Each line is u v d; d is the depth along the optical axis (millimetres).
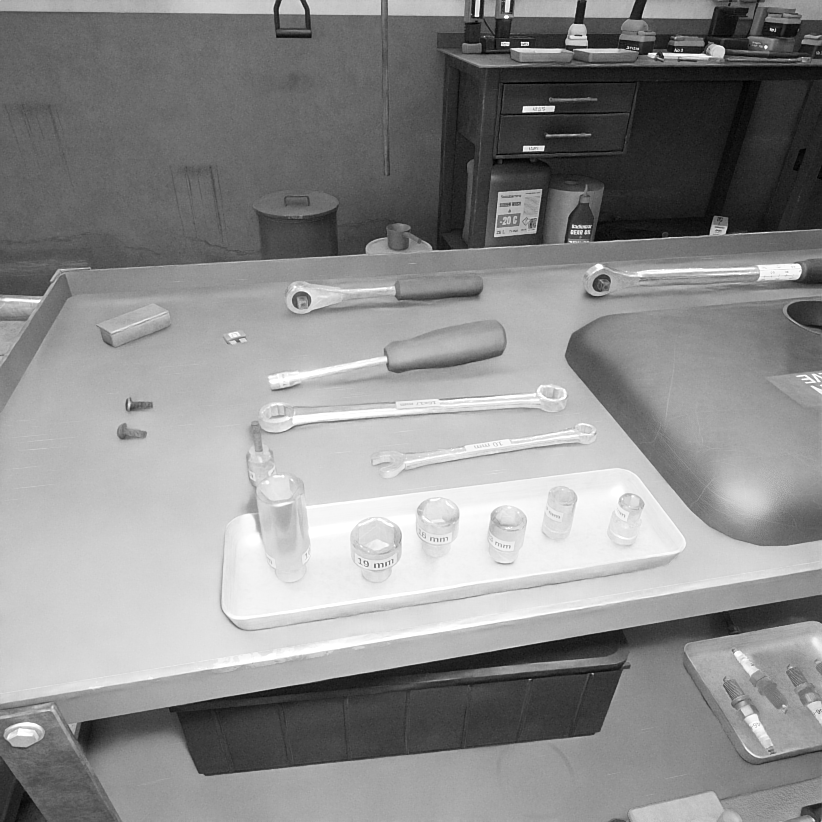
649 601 315
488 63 1917
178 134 2315
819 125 2253
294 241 2188
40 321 565
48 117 2204
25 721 262
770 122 2747
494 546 355
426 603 338
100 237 2466
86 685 268
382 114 2415
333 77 2310
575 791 554
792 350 493
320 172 2492
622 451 456
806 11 2513
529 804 545
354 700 508
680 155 2751
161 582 351
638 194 2817
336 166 2491
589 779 563
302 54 2249
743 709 600
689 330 518
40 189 2328
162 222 2481
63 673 304
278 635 324
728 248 775
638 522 367
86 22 2074
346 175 2518
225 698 480
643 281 675
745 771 571
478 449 445
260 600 340
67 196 2360
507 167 2299
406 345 522
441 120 2471
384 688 494
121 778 556
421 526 351
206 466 434
